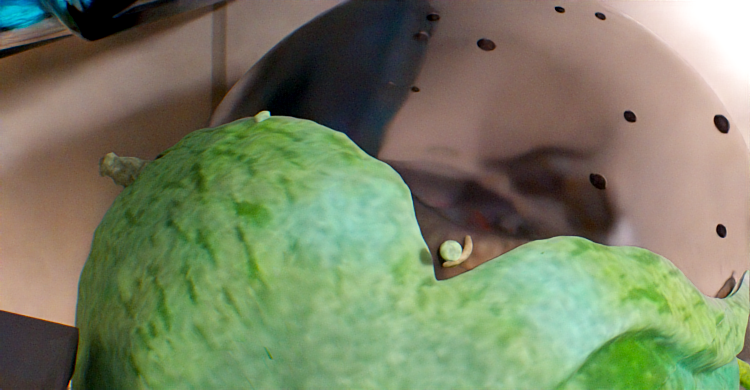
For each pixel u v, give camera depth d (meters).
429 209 0.152
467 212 0.153
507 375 0.144
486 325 0.145
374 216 0.148
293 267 0.144
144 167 0.181
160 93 0.282
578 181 0.166
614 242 0.163
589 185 0.167
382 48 0.186
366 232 0.146
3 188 0.284
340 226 0.146
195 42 0.281
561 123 0.175
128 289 0.151
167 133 0.283
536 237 0.155
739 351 0.179
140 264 0.152
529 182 0.160
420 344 0.144
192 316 0.144
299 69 0.188
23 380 0.138
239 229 0.147
